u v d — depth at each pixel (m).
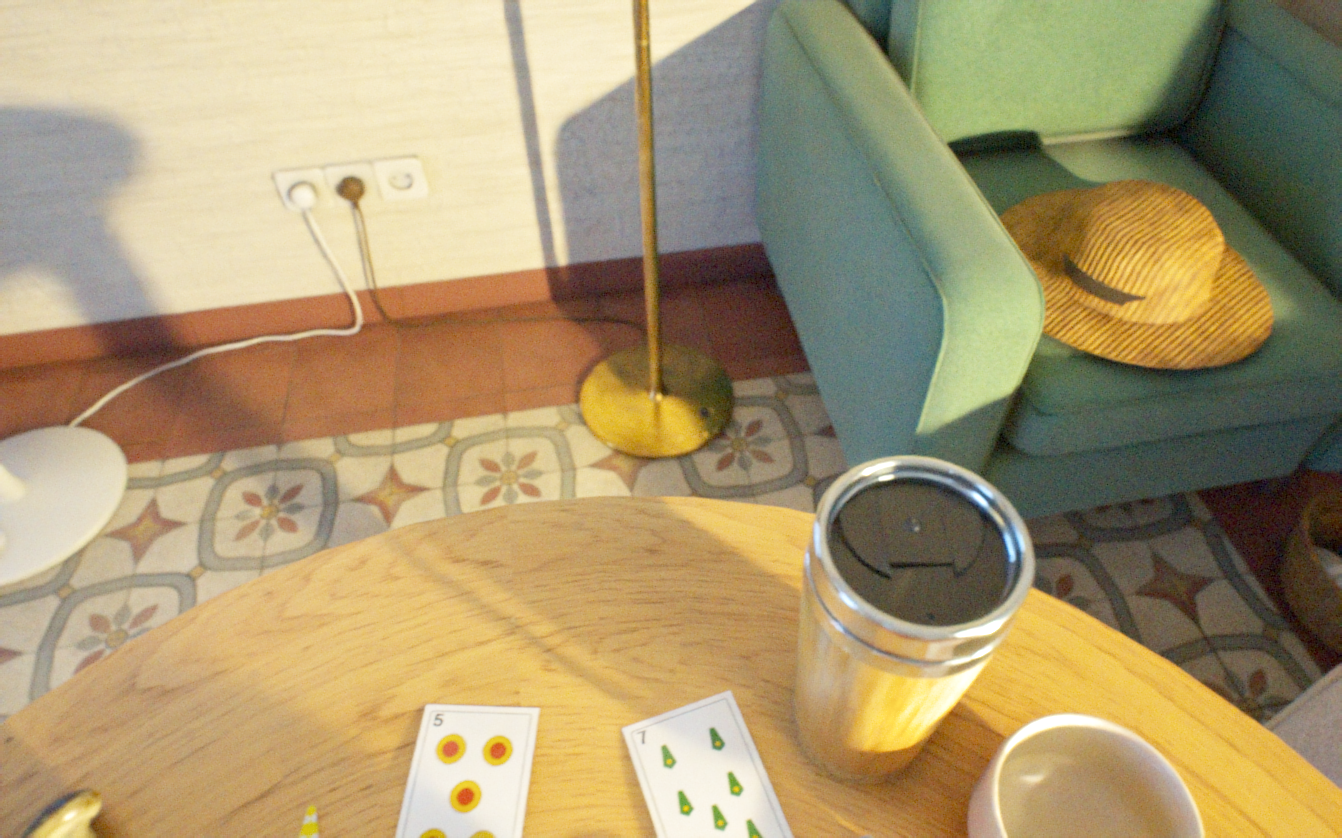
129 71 1.314
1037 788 0.428
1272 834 0.421
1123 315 1.092
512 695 0.471
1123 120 1.354
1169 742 0.451
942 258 0.939
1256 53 1.282
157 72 1.323
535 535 0.539
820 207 1.230
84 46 1.276
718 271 1.817
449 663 0.483
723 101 1.534
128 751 0.451
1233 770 0.441
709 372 1.633
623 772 0.443
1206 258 1.053
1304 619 1.284
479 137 1.502
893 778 0.441
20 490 1.421
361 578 0.519
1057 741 0.417
